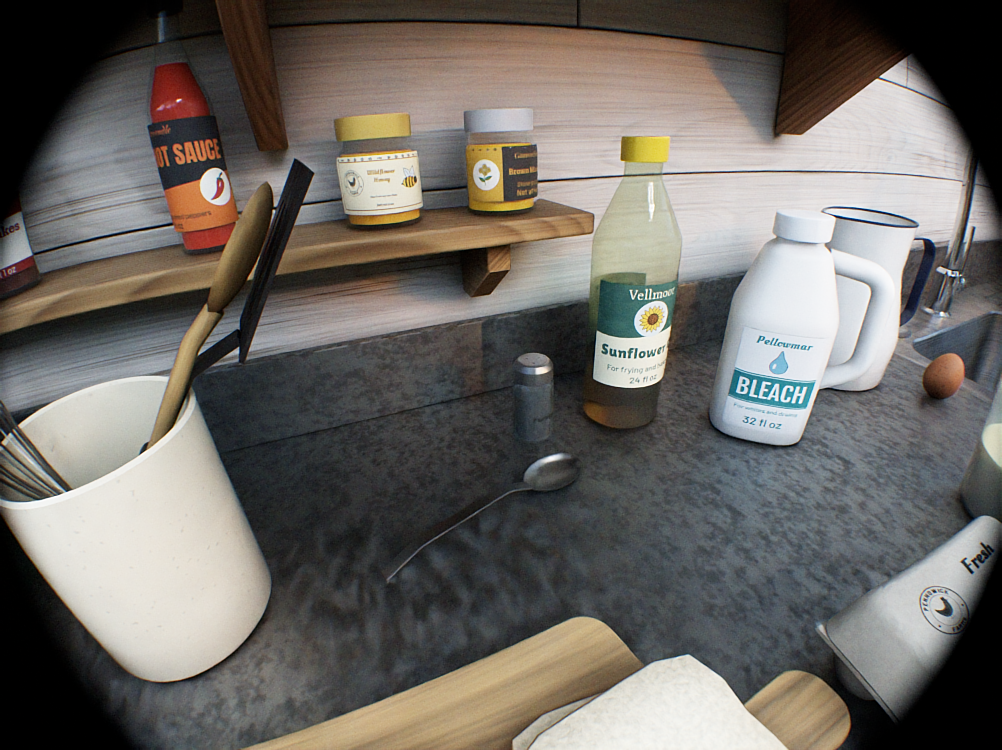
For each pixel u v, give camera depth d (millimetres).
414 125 384
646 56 426
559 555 323
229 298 215
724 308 605
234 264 200
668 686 201
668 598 289
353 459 425
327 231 345
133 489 190
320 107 351
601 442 435
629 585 299
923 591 198
